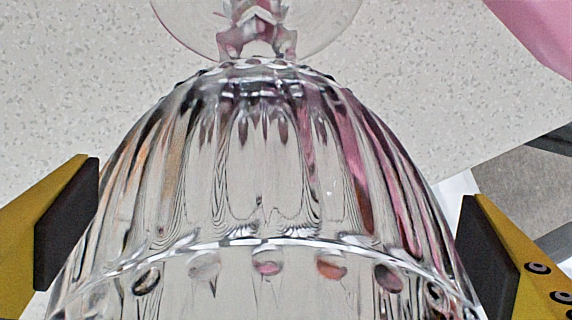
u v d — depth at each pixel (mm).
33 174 440
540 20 195
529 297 111
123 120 445
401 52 467
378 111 470
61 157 441
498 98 482
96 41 436
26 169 439
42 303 451
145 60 442
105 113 442
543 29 197
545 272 114
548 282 111
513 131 487
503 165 1462
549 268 115
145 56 442
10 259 104
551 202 1490
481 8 472
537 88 486
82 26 434
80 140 442
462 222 144
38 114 436
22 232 108
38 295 450
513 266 117
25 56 430
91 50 436
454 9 469
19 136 436
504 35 477
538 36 202
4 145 435
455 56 474
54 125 438
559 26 195
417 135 476
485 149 485
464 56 475
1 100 432
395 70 468
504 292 116
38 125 437
